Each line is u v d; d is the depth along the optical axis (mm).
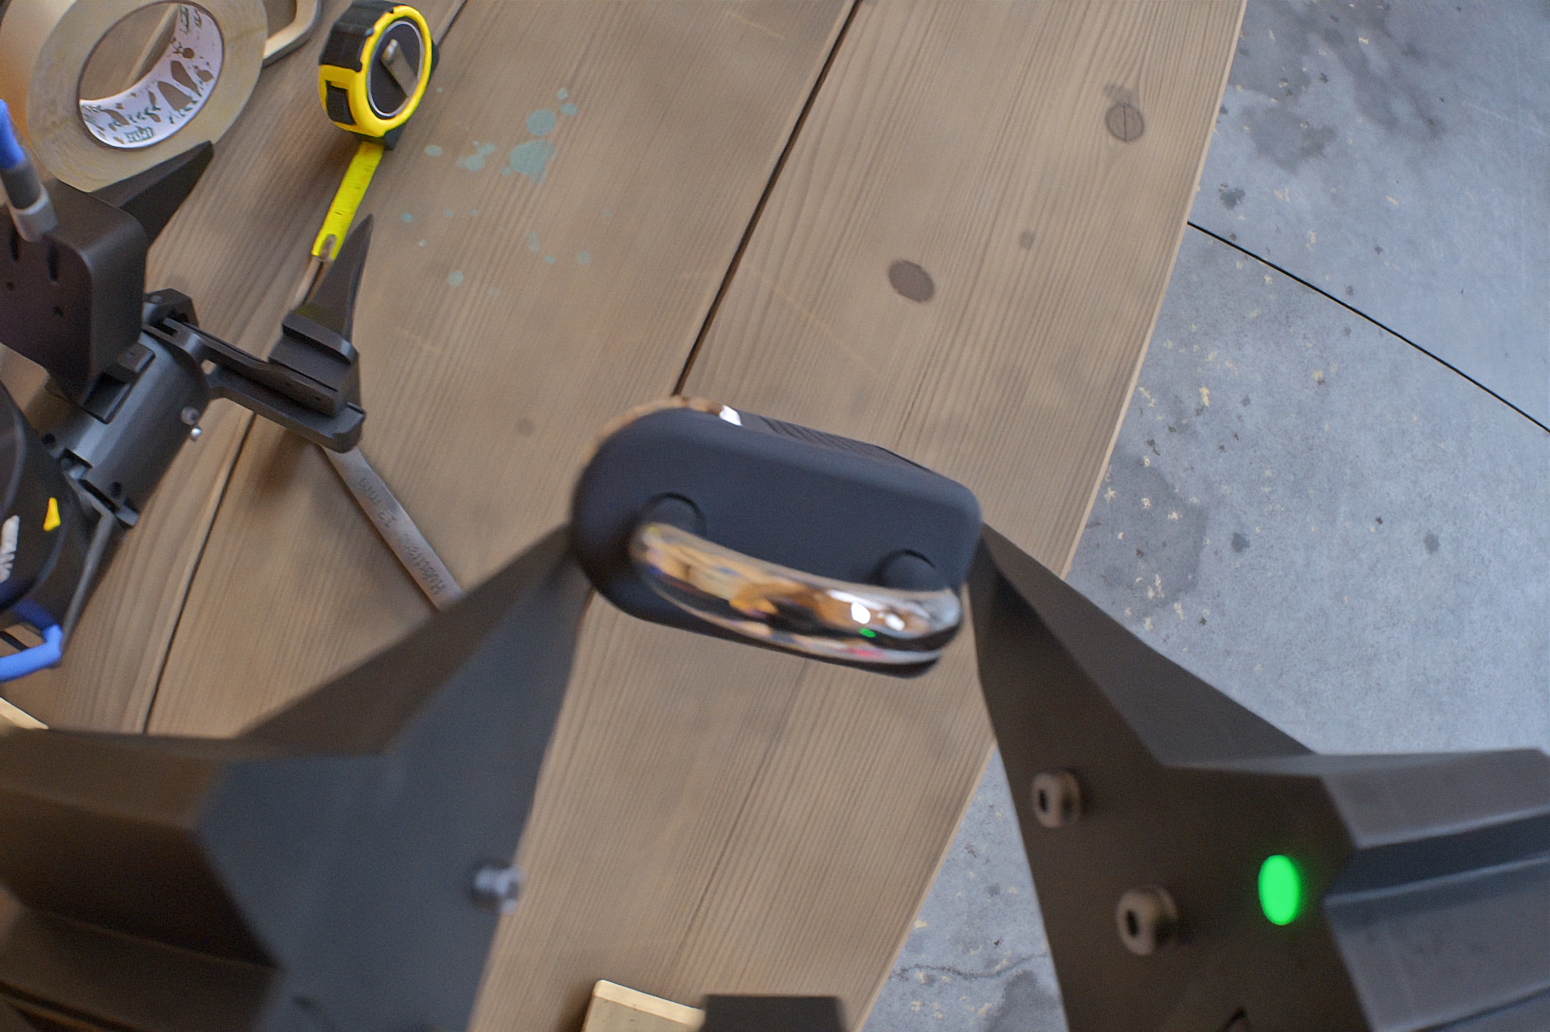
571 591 119
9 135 157
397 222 390
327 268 389
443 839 84
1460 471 1217
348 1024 64
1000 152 386
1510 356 1230
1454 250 1246
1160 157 384
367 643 375
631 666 372
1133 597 1217
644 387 381
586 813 367
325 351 287
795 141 389
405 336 385
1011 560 112
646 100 392
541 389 382
